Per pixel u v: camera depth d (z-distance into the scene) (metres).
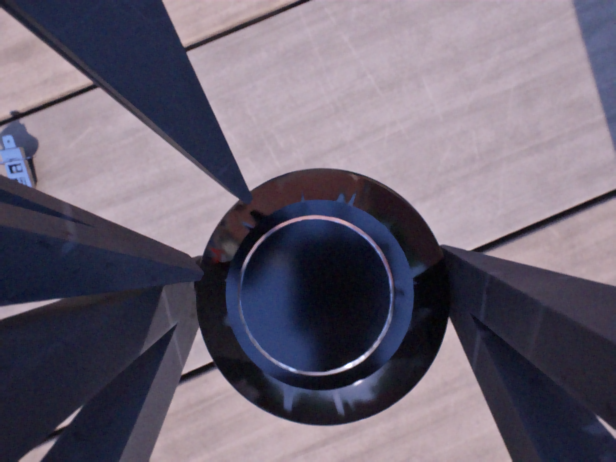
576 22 0.312
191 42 0.307
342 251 0.072
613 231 0.314
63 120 0.302
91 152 0.303
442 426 0.311
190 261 0.080
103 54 0.051
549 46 0.312
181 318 0.085
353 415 0.081
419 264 0.081
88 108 0.303
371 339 0.069
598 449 0.062
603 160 0.313
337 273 0.071
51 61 0.302
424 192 0.310
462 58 0.310
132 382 0.075
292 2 0.310
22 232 0.053
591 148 0.313
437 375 0.311
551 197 0.313
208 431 0.307
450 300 0.090
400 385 0.081
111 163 0.303
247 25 0.316
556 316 0.054
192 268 0.076
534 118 0.312
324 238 0.072
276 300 0.071
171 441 0.306
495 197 0.311
